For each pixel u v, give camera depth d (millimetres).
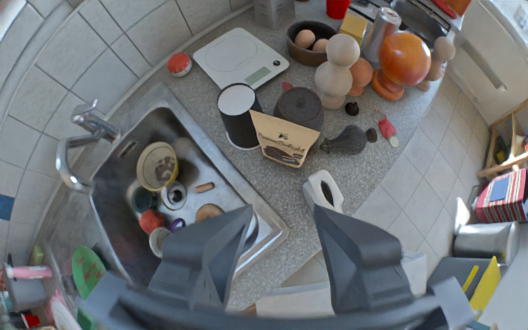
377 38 329
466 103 1206
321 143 364
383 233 69
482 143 1070
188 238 74
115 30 302
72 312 296
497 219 609
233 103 288
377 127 358
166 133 537
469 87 1098
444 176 1086
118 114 455
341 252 98
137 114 439
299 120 303
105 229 371
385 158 339
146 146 510
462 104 1211
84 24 229
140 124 440
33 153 287
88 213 389
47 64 211
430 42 358
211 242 75
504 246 373
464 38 854
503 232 428
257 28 475
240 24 490
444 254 916
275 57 410
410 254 405
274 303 380
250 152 375
